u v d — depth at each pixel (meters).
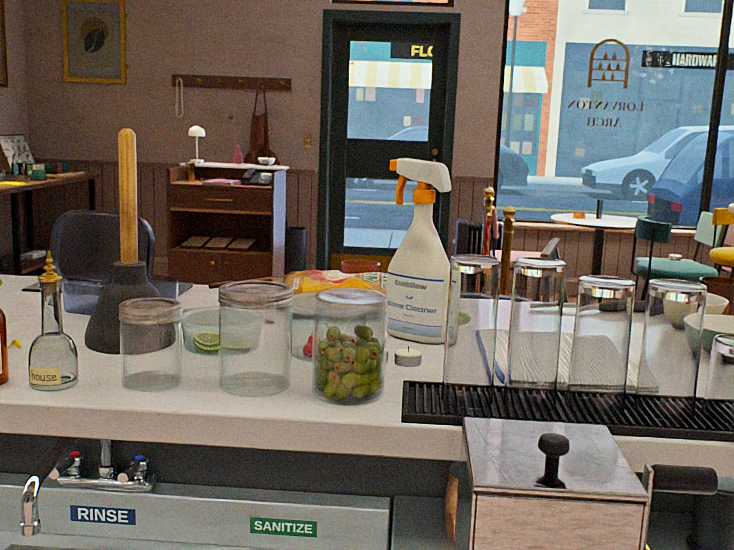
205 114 6.647
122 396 0.919
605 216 5.937
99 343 1.075
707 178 6.606
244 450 1.208
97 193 6.833
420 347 1.165
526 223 6.723
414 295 1.175
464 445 0.734
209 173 5.581
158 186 6.788
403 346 1.167
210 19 6.499
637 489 0.636
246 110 6.620
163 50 6.570
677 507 1.181
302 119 6.605
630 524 0.631
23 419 0.894
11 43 6.416
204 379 0.989
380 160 6.833
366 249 6.987
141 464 1.184
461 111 6.512
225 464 1.214
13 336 1.141
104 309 1.084
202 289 1.492
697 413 0.912
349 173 6.870
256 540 1.185
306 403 0.920
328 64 6.492
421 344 1.181
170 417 0.883
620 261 6.661
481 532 0.640
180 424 0.883
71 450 1.226
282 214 5.500
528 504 0.633
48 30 6.598
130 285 1.094
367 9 6.407
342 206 6.928
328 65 6.493
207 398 0.924
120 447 1.219
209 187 5.132
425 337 1.178
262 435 0.880
